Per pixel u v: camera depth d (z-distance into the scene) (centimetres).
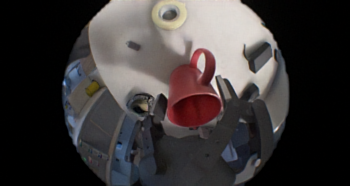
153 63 14.6
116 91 18.8
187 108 15.8
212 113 11.8
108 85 17.2
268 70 13.7
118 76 15.8
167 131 36.1
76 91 69.9
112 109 139.7
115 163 266.2
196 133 40.0
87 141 51.7
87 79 105.3
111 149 96.3
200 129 32.3
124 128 279.6
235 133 27.1
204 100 14.9
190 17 8.9
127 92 19.2
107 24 7.1
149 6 7.0
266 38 6.5
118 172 216.8
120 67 14.4
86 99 102.1
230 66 15.0
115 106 151.3
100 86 132.6
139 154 6.3
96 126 85.4
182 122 12.9
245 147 295.1
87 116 68.4
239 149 304.5
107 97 128.3
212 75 7.6
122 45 11.3
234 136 26.8
